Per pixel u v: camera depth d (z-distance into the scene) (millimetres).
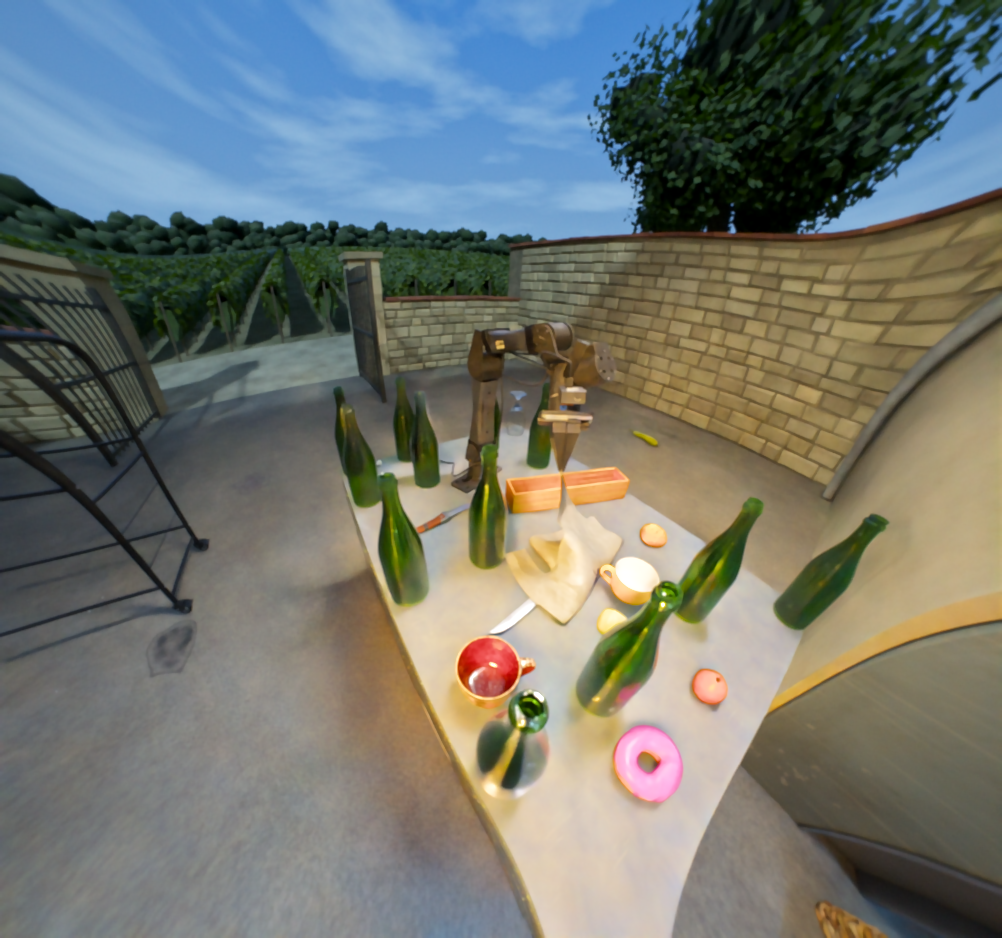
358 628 1282
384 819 716
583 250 4002
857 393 2007
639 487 2314
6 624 1102
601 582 661
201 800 702
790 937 594
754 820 707
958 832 499
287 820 685
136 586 1288
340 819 702
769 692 431
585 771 363
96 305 2373
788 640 511
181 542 1598
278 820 683
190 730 832
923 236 1605
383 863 635
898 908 607
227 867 621
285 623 1262
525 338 600
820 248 1947
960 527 524
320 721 941
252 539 1687
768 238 2190
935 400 1209
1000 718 423
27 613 1137
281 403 3702
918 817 526
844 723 562
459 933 561
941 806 499
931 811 510
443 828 710
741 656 496
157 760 764
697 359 3204
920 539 590
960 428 826
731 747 369
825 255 1926
